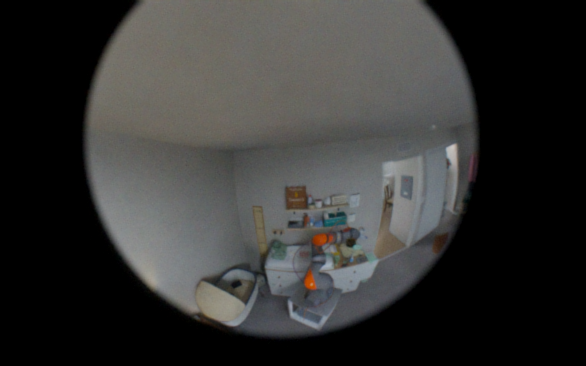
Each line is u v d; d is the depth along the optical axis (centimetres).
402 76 14.5
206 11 5.7
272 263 89.8
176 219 58.5
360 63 14.6
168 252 35.3
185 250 51.3
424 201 90.2
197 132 50.3
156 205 45.5
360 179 131.7
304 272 77.9
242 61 14.7
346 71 17.3
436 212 70.0
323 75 19.0
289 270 81.8
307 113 38.7
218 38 9.7
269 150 161.6
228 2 5.6
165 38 6.3
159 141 59.7
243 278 82.3
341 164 140.6
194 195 86.9
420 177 106.2
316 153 149.2
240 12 7.1
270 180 154.9
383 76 16.5
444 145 88.6
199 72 14.6
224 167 145.0
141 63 7.0
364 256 74.3
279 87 22.9
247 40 11.1
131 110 15.7
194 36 8.2
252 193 156.6
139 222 26.1
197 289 28.4
